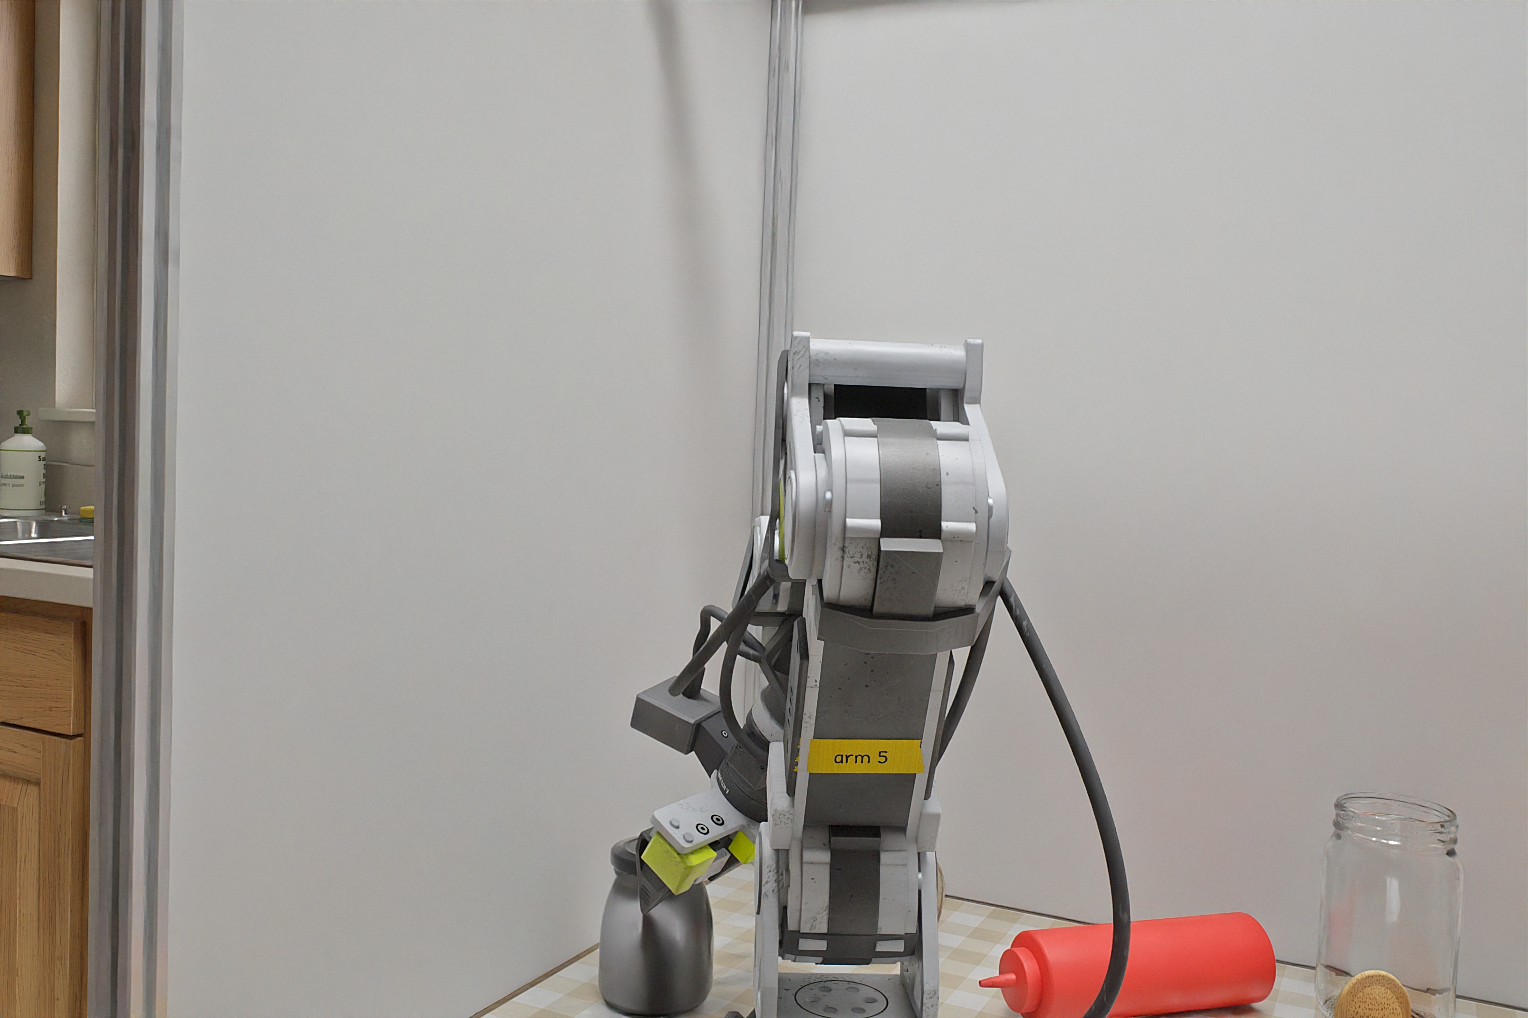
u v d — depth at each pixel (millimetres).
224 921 621
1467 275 865
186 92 576
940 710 558
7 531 2436
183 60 574
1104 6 962
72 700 1728
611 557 898
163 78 546
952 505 479
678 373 962
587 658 879
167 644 560
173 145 548
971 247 1011
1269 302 919
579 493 859
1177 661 953
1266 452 923
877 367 546
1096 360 972
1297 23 906
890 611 486
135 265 539
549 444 827
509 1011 801
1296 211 910
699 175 973
